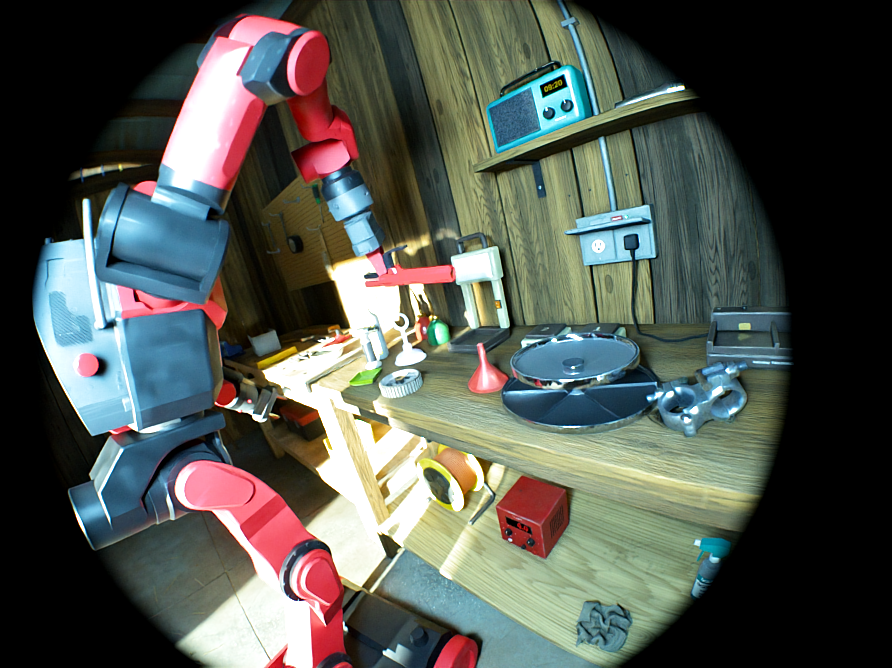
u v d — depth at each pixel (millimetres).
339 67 1322
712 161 633
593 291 967
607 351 645
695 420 441
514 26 802
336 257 1860
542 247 1026
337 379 1161
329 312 2227
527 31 787
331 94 1423
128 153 2375
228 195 406
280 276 2597
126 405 452
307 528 1726
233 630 1192
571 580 916
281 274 2568
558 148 819
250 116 359
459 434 672
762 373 507
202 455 572
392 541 1407
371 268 1666
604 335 679
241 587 1417
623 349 621
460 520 1276
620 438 492
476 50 909
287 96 370
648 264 828
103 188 2249
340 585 759
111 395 435
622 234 806
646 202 778
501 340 1057
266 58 317
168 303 470
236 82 324
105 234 329
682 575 792
